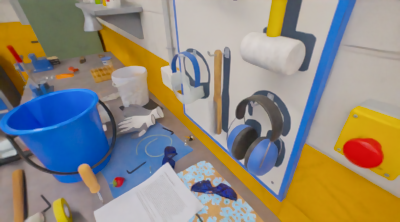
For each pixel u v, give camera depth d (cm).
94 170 71.5
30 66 169.7
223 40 48.7
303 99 35.3
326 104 33.8
